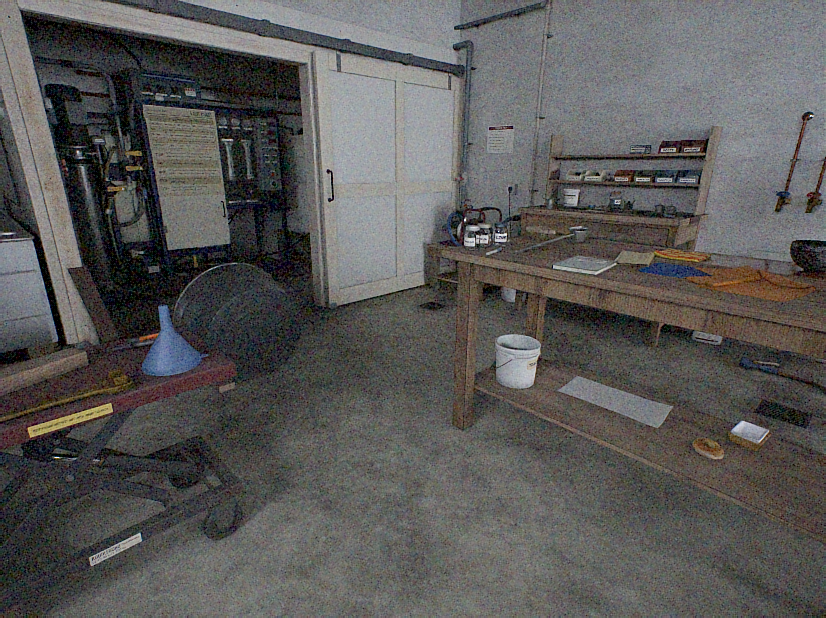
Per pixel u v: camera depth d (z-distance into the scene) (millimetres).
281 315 2624
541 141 3985
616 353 3049
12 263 2607
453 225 4375
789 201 2891
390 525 1597
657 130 3329
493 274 1862
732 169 3064
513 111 4121
